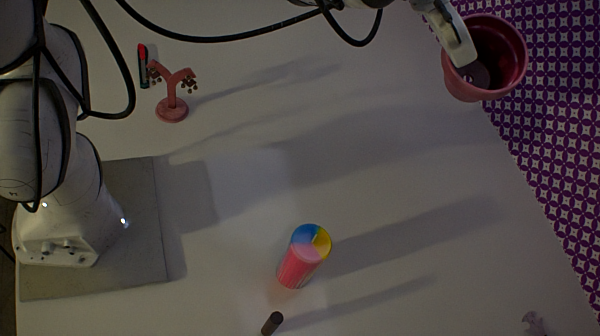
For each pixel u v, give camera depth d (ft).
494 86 2.226
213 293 2.391
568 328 2.757
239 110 3.233
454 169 3.402
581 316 2.842
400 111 3.649
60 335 2.028
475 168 3.469
